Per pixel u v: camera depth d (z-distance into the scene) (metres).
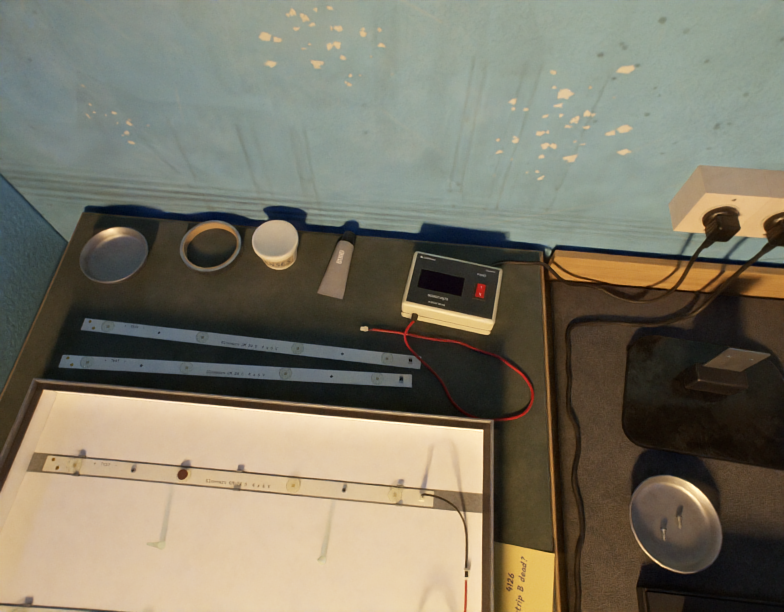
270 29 0.505
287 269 0.742
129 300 0.714
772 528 0.660
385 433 0.633
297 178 0.697
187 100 0.593
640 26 0.471
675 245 0.758
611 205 0.691
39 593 0.550
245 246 0.758
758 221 0.632
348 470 0.613
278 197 0.737
